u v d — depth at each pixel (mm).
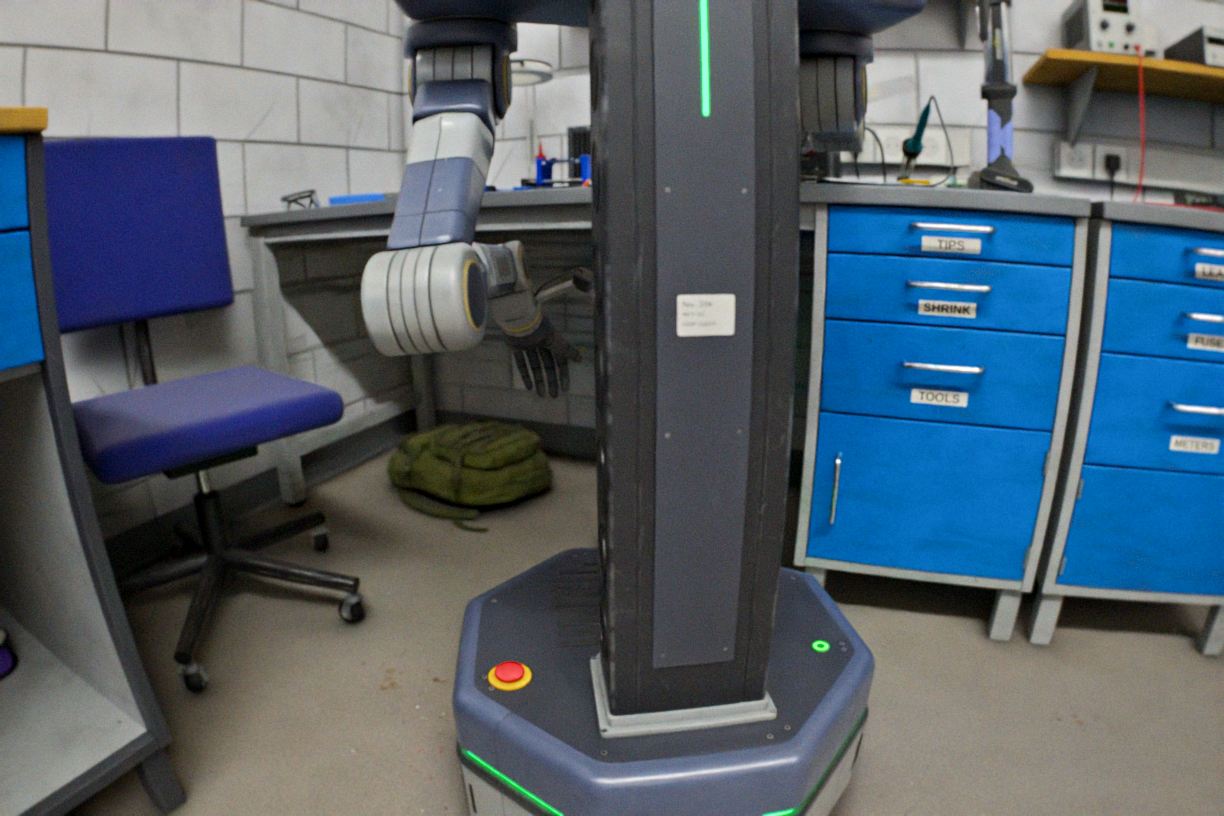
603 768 573
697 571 584
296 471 1732
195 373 1506
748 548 586
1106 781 706
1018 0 1343
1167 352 850
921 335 1013
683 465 558
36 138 518
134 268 1189
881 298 1026
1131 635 1020
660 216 506
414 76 655
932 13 1441
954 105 1482
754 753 583
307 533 1588
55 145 1037
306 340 1851
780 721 624
